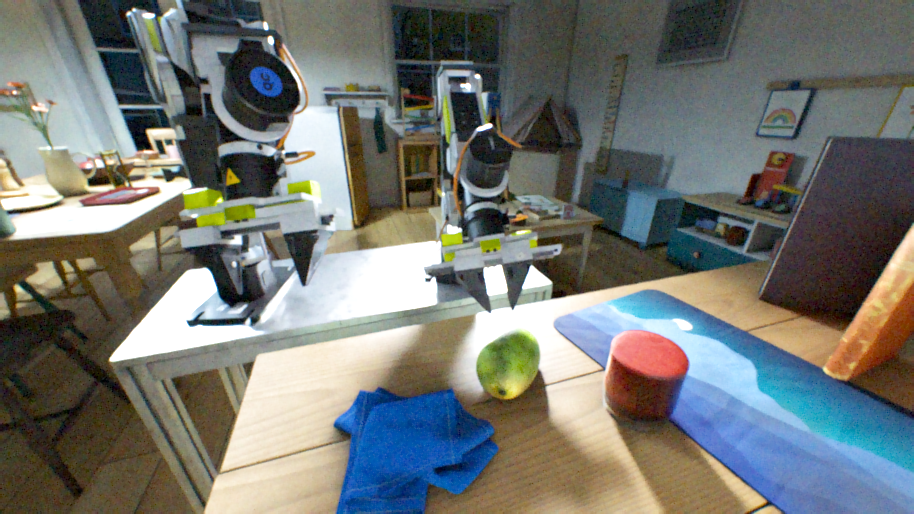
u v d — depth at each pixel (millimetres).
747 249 2129
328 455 343
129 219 1144
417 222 3513
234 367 861
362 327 617
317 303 645
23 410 953
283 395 414
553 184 2865
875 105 1809
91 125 2948
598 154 3808
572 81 4077
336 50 3292
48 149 1353
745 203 2164
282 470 329
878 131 1811
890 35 1729
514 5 3621
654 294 636
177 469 611
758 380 436
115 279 1184
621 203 3018
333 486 315
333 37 3242
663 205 2708
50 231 1032
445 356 480
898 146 477
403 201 3826
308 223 359
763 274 721
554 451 348
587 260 2660
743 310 592
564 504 302
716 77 2540
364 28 3290
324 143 2931
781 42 2149
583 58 3848
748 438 360
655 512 296
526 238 484
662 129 3024
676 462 338
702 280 695
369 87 3397
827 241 551
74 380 1478
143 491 1055
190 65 322
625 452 348
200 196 370
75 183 1426
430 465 303
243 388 895
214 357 549
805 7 2020
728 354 482
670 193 2816
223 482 318
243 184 360
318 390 421
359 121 3358
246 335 555
